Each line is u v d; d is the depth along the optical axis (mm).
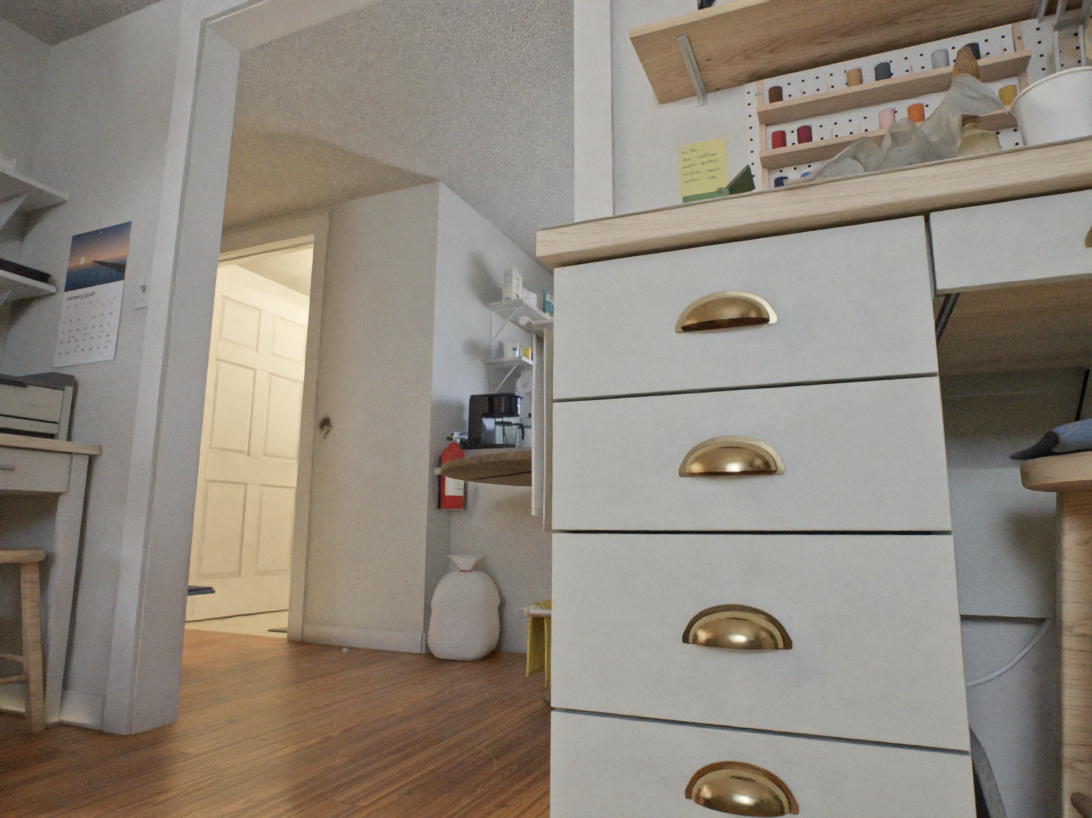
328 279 3580
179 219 1993
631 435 748
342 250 3574
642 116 1472
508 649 3069
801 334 695
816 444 673
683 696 683
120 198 2140
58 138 2332
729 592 682
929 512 625
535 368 886
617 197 1464
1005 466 1111
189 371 1990
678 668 689
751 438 696
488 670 2662
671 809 670
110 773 1483
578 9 1561
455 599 2871
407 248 3410
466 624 2837
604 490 749
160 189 2069
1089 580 782
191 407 1989
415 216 3423
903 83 1200
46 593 1978
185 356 1980
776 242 719
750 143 1346
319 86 2669
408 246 3409
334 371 3465
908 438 641
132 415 1953
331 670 2622
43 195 2191
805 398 683
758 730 662
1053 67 1156
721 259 740
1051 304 714
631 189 1455
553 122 2903
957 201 652
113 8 2261
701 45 1279
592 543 745
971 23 1210
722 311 702
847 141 1218
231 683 2371
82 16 2297
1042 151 613
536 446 874
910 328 656
